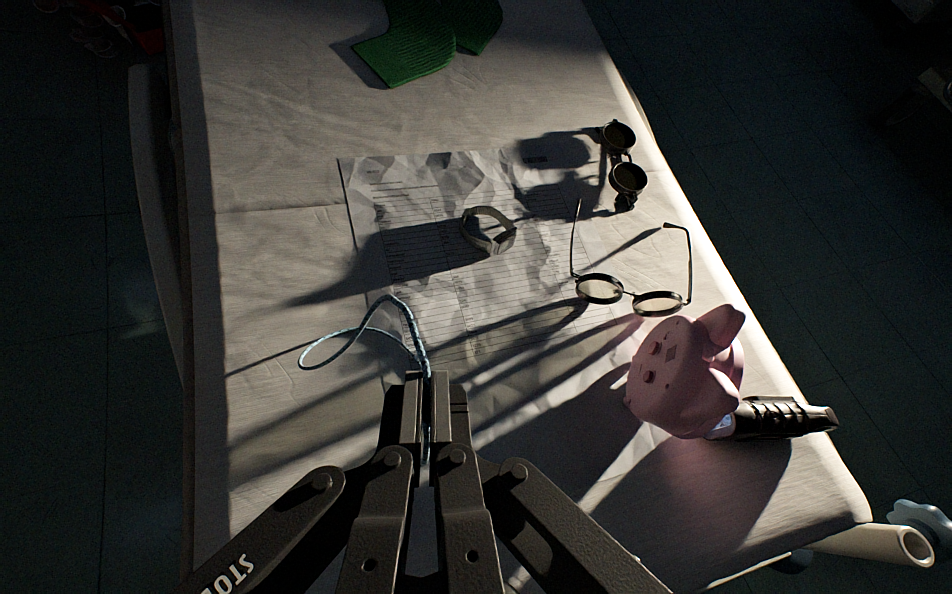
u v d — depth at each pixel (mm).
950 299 1458
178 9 535
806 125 1732
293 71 534
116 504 798
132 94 526
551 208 528
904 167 1723
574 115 609
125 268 974
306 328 402
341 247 446
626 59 1700
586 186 556
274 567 99
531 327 451
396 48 585
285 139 490
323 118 514
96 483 806
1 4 1201
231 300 400
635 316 484
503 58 629
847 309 1360
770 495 425
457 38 620
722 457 432
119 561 768
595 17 1775
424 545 347
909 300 1424
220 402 362
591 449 407
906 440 1195
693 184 1475
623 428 423
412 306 433
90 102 1134
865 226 1541
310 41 561
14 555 751
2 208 981
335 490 113
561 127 594
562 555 107
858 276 1430
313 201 463
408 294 438
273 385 375
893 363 1301
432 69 583
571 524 110
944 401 1276
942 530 463
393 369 401
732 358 350
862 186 1632
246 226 434
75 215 1004
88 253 974
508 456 389
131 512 797
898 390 1262
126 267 976
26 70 1135
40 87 1123
